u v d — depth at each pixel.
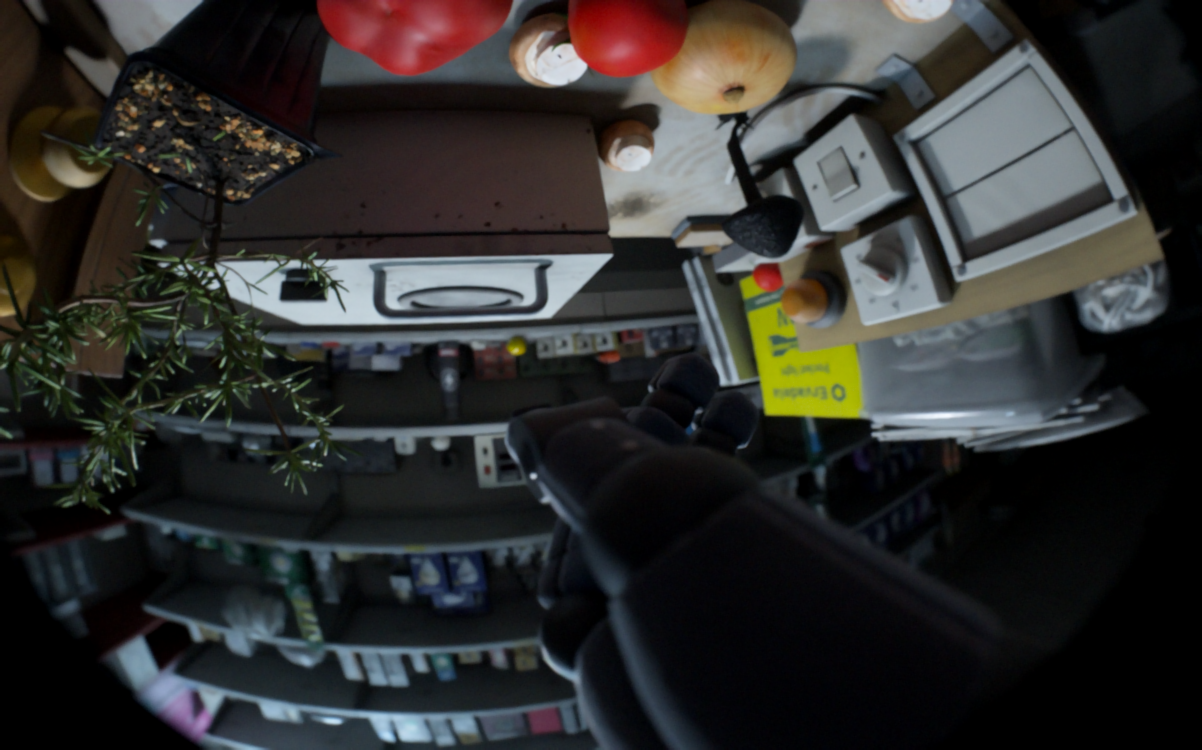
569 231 0.249
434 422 1.378
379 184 0.230
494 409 1.473
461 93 0.250
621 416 0.063
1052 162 0.128
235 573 0.877
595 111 0.288
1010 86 0.145
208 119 0.103
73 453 0.506
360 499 1.195
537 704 0.701
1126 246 0.089
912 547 1.194
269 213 0.205
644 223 0.532
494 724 0.633
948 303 0.213
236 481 1.064
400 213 0.226
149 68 0.071
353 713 0.524
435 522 1.162
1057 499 1.514
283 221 0.205
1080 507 1.191
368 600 0.995
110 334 0.066
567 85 0.256
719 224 0.524
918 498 1.322
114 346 0.147
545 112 0.284
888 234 0.254
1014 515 1.737
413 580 0.908
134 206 0.173
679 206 0.485
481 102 0.263
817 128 0.323
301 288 0.219
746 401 0.099
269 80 0.117
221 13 0.094
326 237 0.213
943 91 0.206
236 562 0.718
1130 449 1.240
